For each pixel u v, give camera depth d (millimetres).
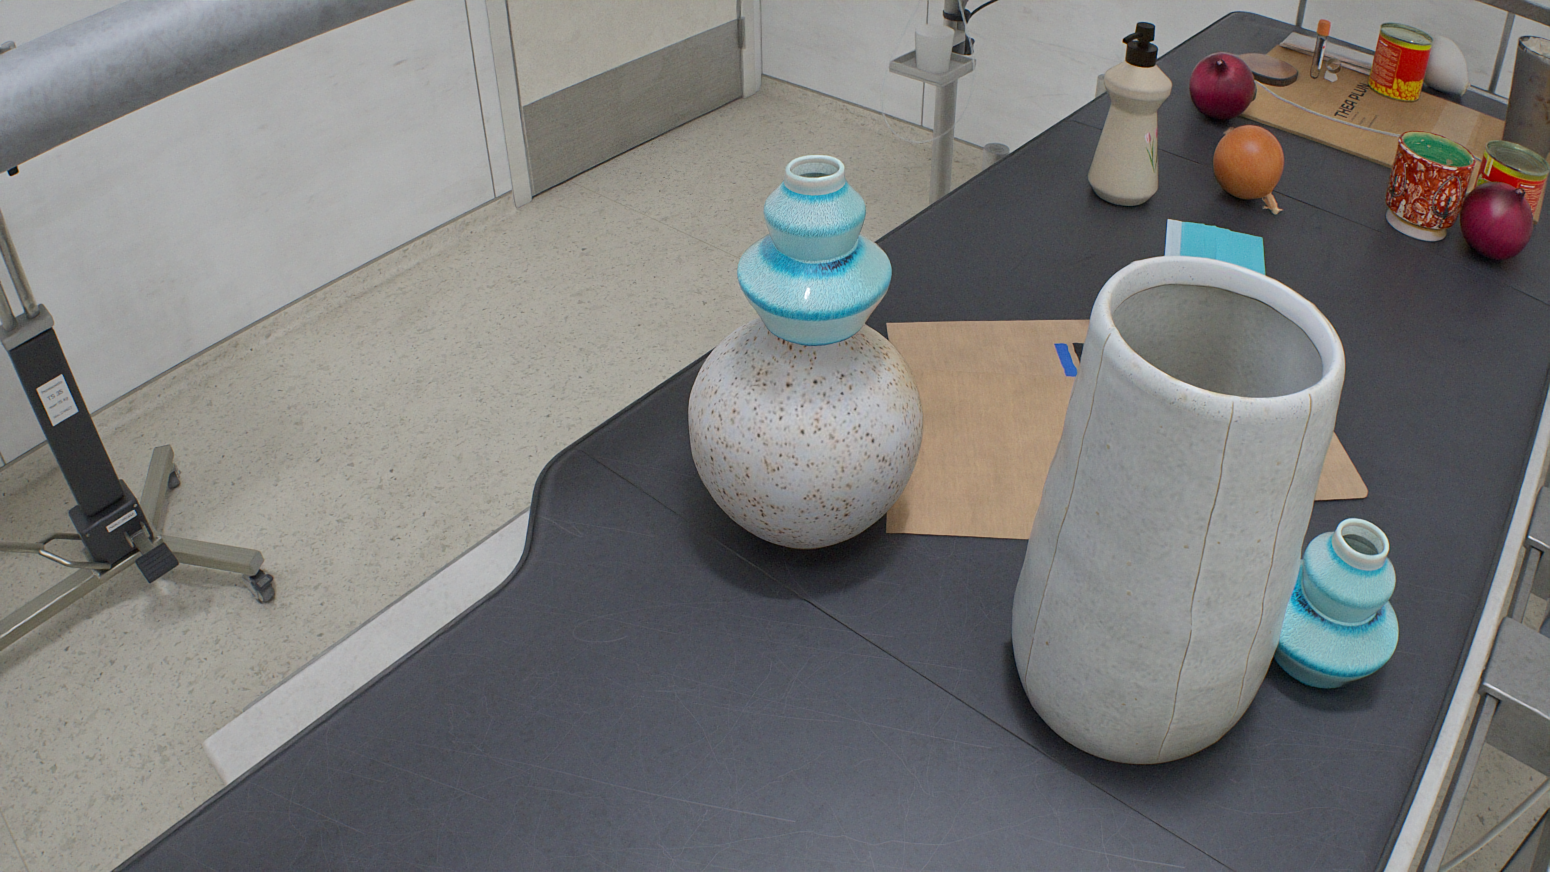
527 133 2896
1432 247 1006
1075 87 2779
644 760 584
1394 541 694
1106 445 480
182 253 2243
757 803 562
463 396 2308
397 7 2429
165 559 1715
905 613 663
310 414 2270
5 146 346
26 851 1421
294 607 1840
